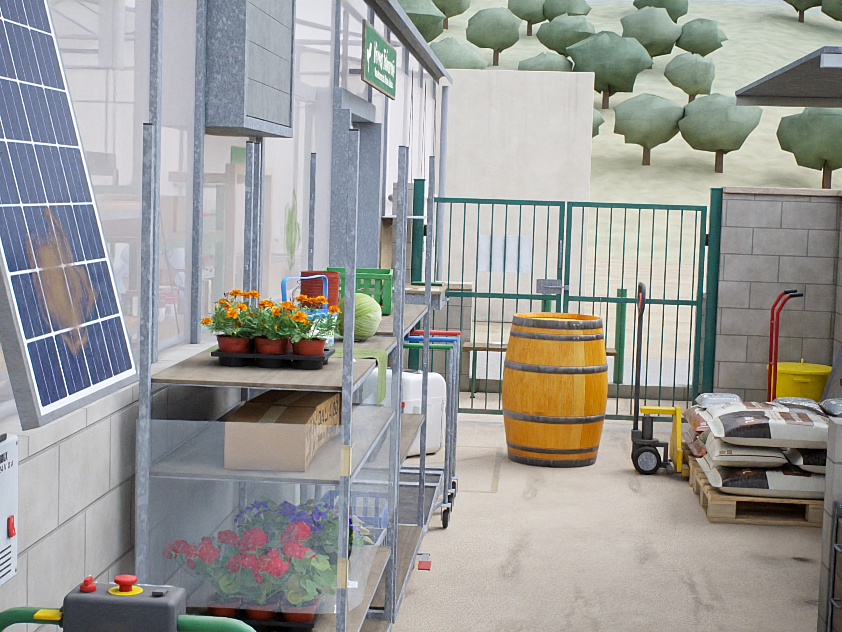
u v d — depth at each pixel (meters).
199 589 4.462
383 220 9.996
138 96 4.174
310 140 7.348
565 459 9.137
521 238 10.764
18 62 2.432
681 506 8.124
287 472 3.834
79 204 2.588
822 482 7.710
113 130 3.937
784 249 10.488
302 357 4.026
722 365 10.593
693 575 6.649
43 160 2.448
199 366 4.042
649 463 8.991
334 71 8.098
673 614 6.018
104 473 3.634
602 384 9.200
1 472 2.673
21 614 2.524
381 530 5.791
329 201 8.117
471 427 10.607
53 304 2.340
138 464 3.764
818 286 10.490
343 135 8.119
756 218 10.486
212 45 4.886
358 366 4.154
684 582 6.523
